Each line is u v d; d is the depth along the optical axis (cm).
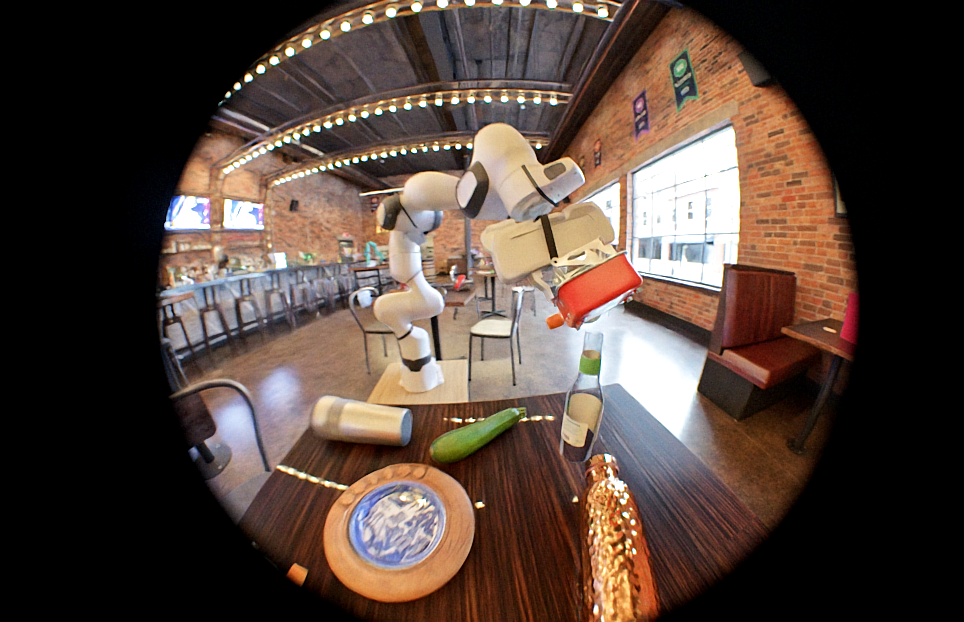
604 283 22.5
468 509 22.1
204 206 249.6
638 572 10.4
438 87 418.6
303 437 31.5
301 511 17.9
